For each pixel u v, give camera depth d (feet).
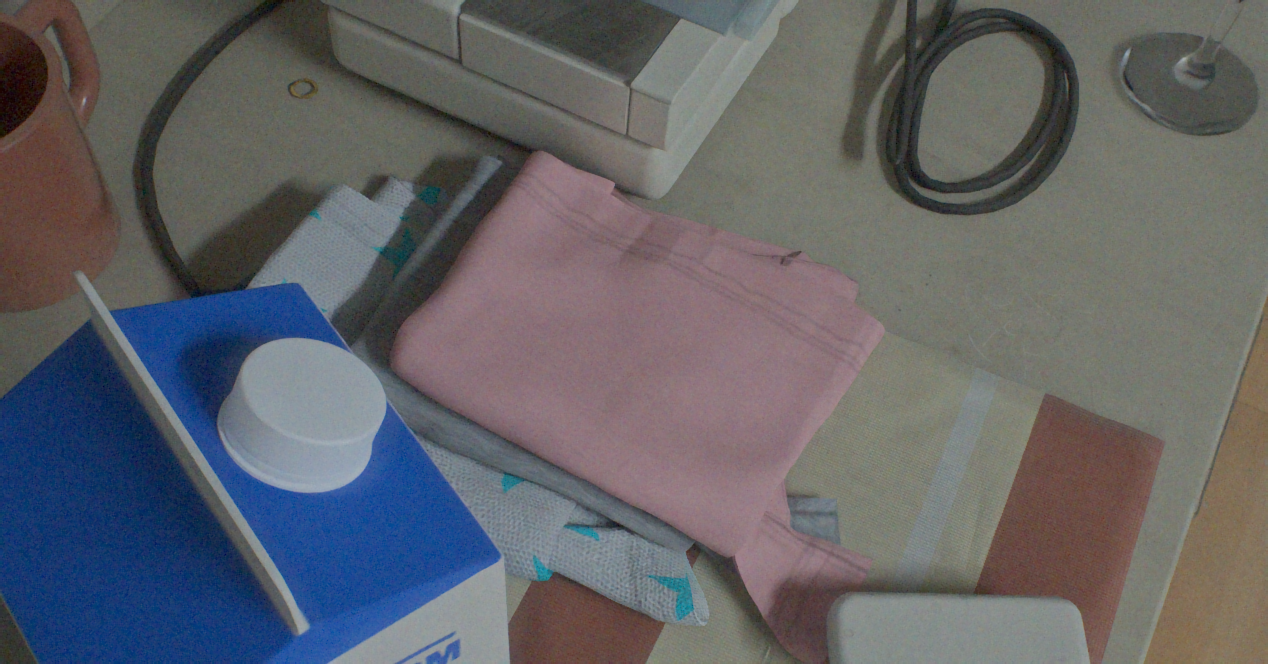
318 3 2.168
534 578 1.616
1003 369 1.873
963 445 1.796
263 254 1.895
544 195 1.872
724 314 1.792
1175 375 1.887
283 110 2.041
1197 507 2.124
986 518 1.740
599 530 1.646
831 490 1.746
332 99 2.059
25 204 1.663
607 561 1.622
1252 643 4.913
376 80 2.021
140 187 1.944
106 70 2.060
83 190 1.747
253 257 1.891
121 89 2.042
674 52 1.790
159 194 1.939
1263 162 2.118
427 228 1.916
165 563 0.810
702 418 1.683
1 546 0.850
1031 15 2.265
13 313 1.815
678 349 1.738
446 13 1.819
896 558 1.699
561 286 1.775
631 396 1.666
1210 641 4.906
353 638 0.832
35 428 0.867
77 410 0.860
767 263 1.861
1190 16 2.290
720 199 2.004
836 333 1.809
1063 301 1.944
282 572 0.793
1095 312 1.937
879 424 1.801
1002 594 1.682
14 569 0.842
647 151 1.854
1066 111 2.150
